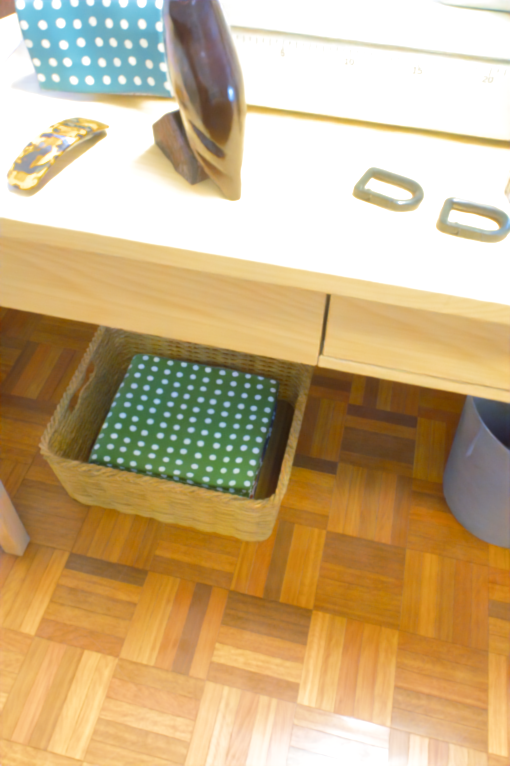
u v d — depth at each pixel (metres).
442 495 1.141
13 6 0.650
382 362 0.519
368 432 1.221
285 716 0.917
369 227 0.453
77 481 1.036
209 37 0.398
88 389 1.138
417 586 1.038
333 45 0.488
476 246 0.443
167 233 0.445
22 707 0.917
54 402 1.250
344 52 0.489
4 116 0.534
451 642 0.984
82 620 0.994
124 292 0.528
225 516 1.010
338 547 1.076
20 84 0.567
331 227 0.453
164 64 0.502
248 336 0.533
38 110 0.541
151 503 1.041
